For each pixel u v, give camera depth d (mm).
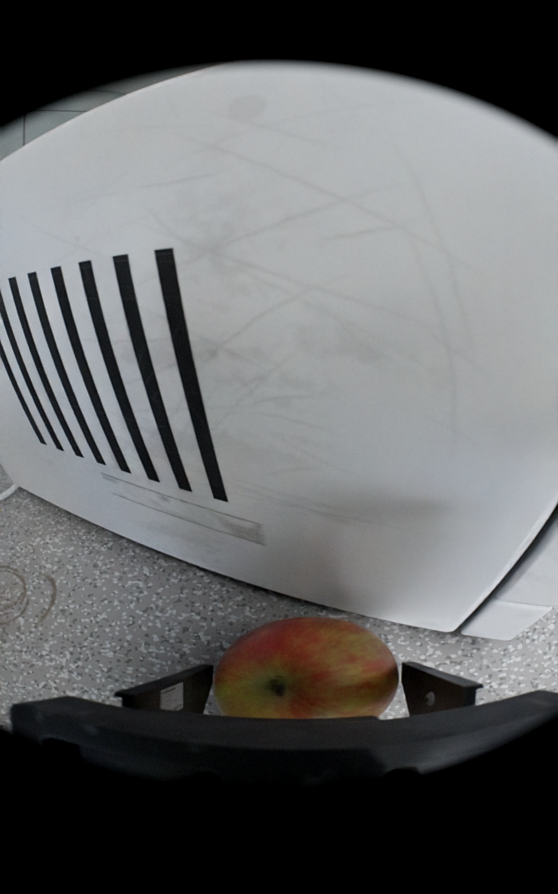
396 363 87
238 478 139
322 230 74
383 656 117
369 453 107
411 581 137
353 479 116
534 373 73
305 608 194
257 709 98
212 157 69
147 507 187
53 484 234
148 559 233
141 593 208
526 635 152
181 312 103
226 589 210
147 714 52
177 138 67
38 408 176
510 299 66
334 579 158
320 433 110
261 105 55
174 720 50
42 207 97
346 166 61
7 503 285
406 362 86
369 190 63
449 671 143
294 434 115
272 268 85
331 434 109
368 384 94
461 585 127
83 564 228
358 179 62
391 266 73
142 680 151
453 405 87
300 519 140
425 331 79
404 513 116
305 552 153
